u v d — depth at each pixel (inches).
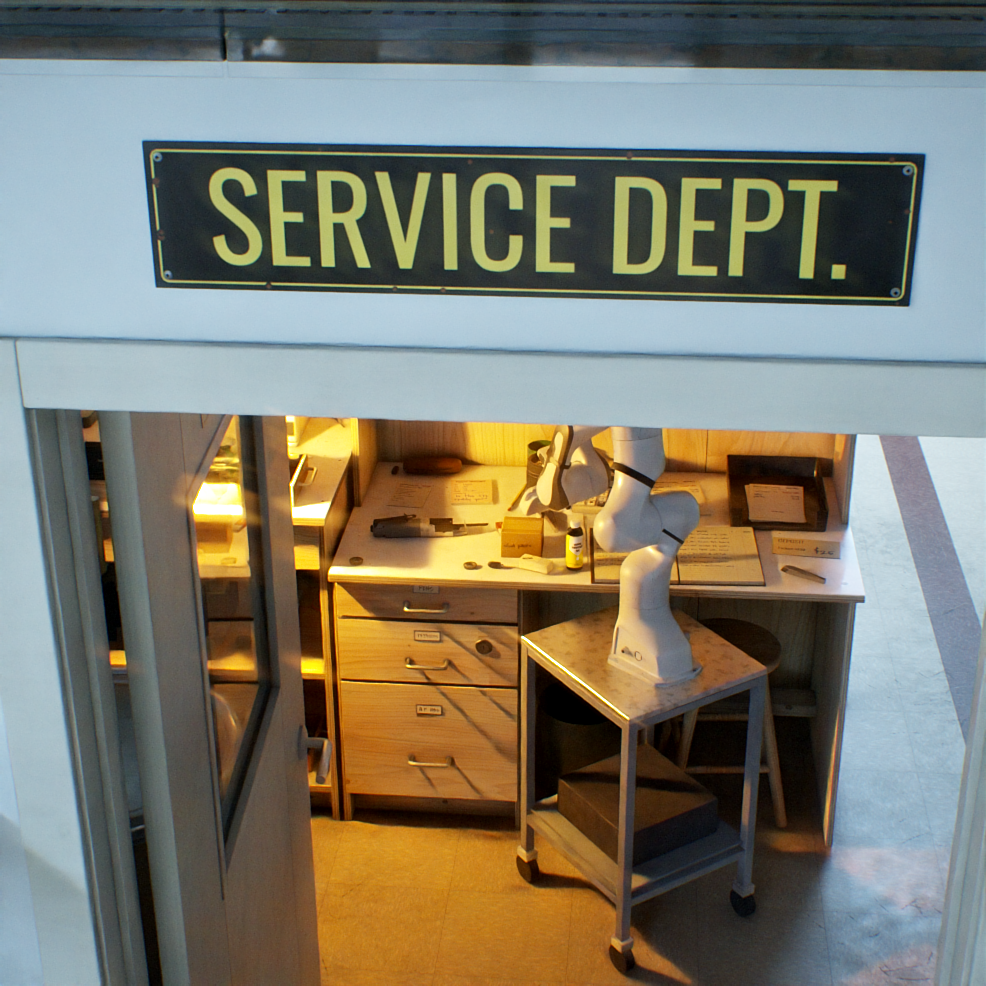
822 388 61.48
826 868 167.85
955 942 74.76
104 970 77.53
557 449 154.59
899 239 59.40
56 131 60.84
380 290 62.07
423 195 60.38
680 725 191.06
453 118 59.25
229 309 63.15
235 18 52.55
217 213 61.40
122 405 64.49
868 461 255.43
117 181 61.43
